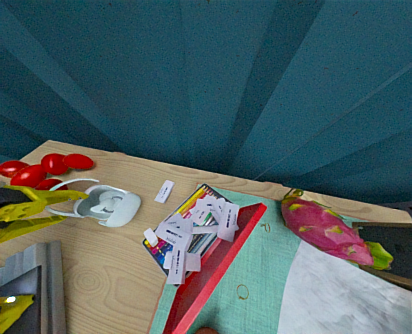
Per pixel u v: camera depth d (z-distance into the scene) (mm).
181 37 151
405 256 157
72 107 295
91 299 178
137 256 207
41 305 156
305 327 154
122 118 338
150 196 268
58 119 437
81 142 592
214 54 160
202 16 133
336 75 127
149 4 119
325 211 173
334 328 146
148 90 199
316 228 163
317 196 260
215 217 215
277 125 201
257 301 173
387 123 186
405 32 95
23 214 120
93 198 242
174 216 222
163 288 183
